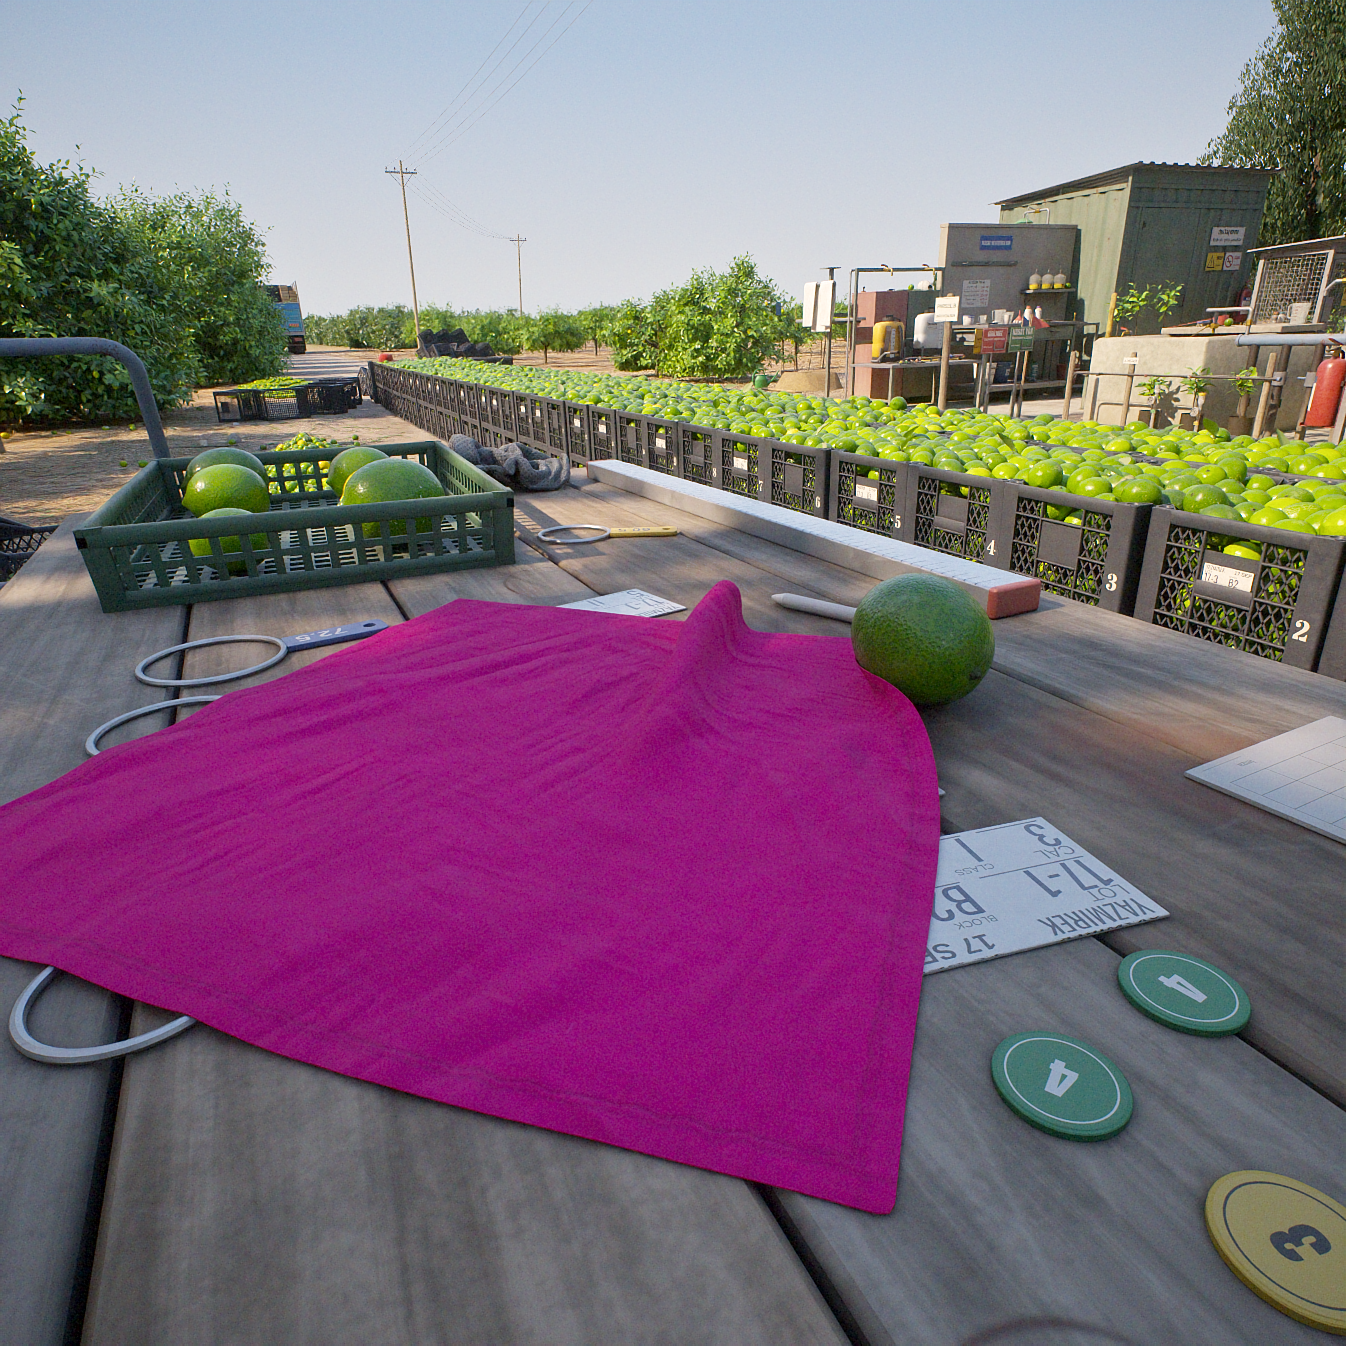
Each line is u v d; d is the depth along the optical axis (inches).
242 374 724.29
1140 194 403.91
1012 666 18.87
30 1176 8.05
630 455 165.60
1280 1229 7.15
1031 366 423.19
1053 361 445.66
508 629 22.03
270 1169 8.03
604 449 175.61
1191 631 68.68
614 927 10.94
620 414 165.32
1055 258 425.49
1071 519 77.37
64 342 57.70
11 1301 7.03
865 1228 7.32
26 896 12.00
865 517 108.11
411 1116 8.50
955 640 15.64
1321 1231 7.14
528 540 31.82
